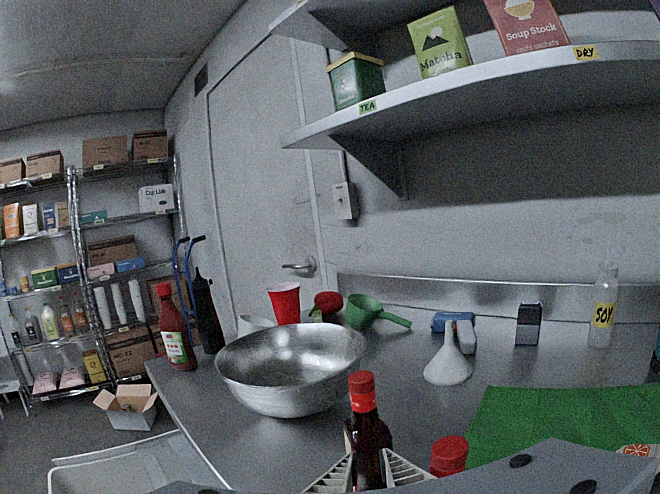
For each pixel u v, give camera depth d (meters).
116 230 2.366
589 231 0.486
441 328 0.655
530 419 0.295
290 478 0.296
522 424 0.292
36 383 1.464
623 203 0.406
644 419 0.154
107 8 0.941
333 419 0.419
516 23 0.360
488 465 0.057
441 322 0.653
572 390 0.308
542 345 0.473
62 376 1.675
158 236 2.634
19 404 1.379
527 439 0.261
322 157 1.090
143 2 1.033
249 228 1.592
